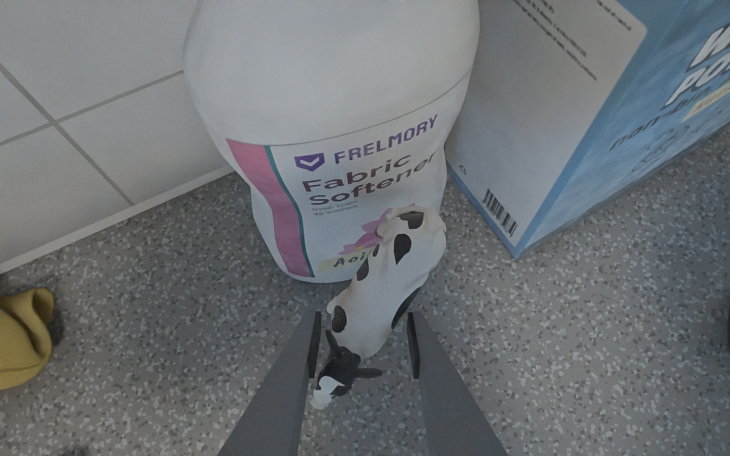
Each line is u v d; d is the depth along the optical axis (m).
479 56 0.253
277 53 0.155
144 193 0.347
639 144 0.255
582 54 0.191
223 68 0.161
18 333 0.292
